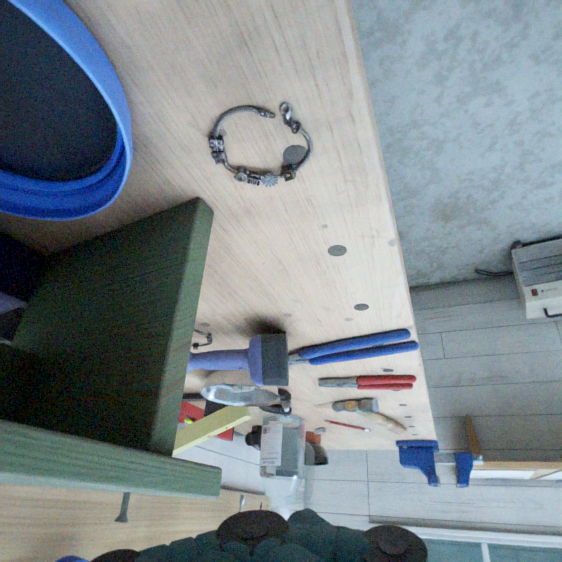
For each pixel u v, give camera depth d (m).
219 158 0.274
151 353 0.261
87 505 0.703
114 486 0.184
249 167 0.288
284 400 0.790
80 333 0.314
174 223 0.318
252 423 1.147
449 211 1.582
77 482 0.168
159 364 0.253
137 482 0.195
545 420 1.608
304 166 0.284
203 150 0.277
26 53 0.217
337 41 0.206
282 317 0.508
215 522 1.078
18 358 0.316
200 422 0.837
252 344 0.492
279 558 0.088
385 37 1.020
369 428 1.103
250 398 0.780
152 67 0.225
